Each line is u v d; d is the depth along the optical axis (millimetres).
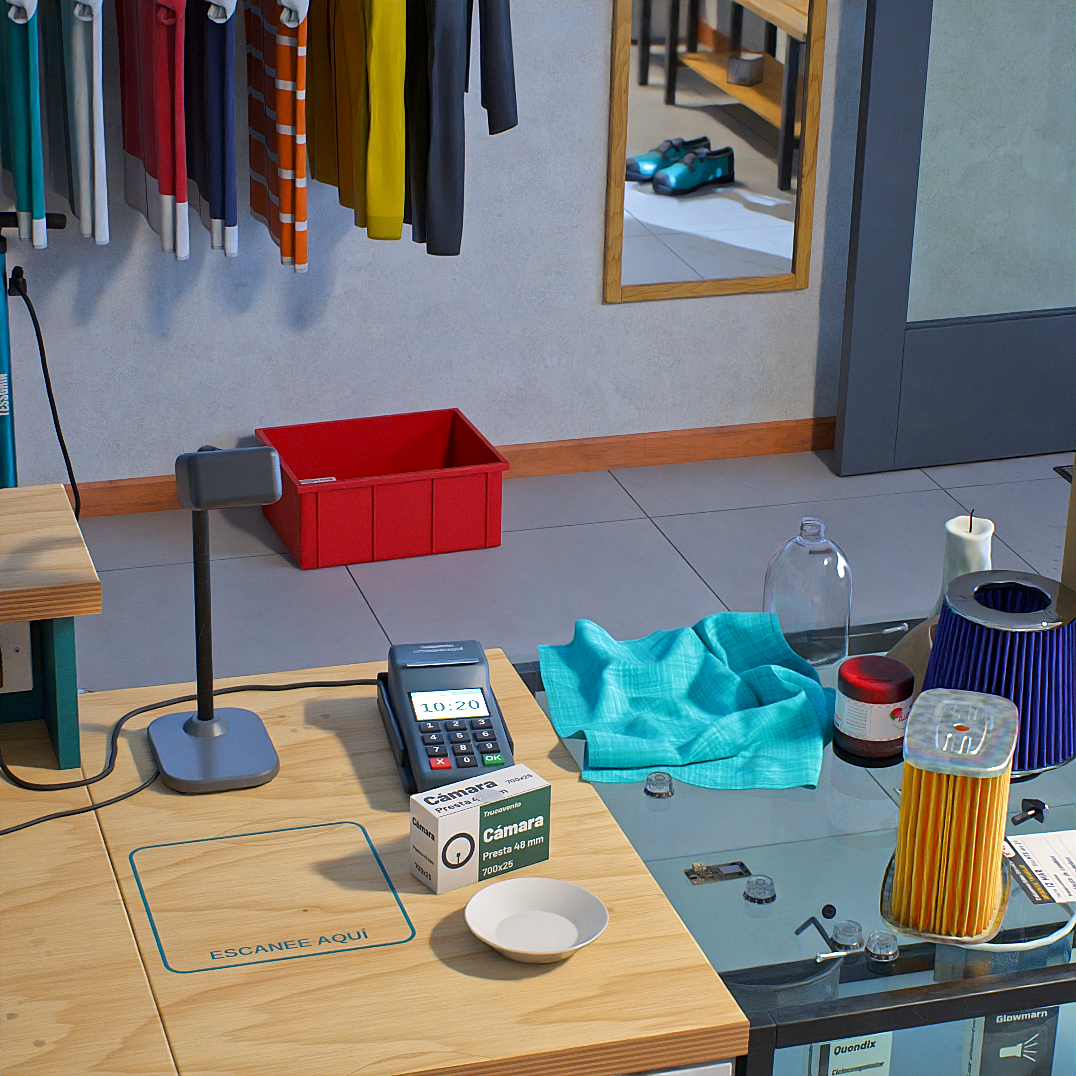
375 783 2287
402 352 5186
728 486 5339
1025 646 2246
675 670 2457
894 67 5071
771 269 5336
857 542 5102
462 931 2076
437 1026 1957
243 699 2422
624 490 5306
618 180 5155
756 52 5148
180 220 4459
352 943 2056
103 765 2303
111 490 5109
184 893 2116
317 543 4898
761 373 5433
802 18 5148
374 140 4454
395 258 5108
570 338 5279
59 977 2003
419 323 5173
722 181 5231
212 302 5035
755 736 2342
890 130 5119
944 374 5369
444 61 4429
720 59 5131
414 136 4570
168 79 4387
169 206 4459
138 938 2056
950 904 2077
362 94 4476
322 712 2403
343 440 5152
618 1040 1949
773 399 5464
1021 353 5409
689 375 5387
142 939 2054
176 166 4425
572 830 2222
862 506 5263
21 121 4341
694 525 5156
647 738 2345
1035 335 5403
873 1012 2007
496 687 2457
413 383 5218
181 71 4369
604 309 5276
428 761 2241
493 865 2146
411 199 4643
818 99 5212
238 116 4912
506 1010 1979
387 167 4476
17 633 2296
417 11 4524
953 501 5298
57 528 2309
